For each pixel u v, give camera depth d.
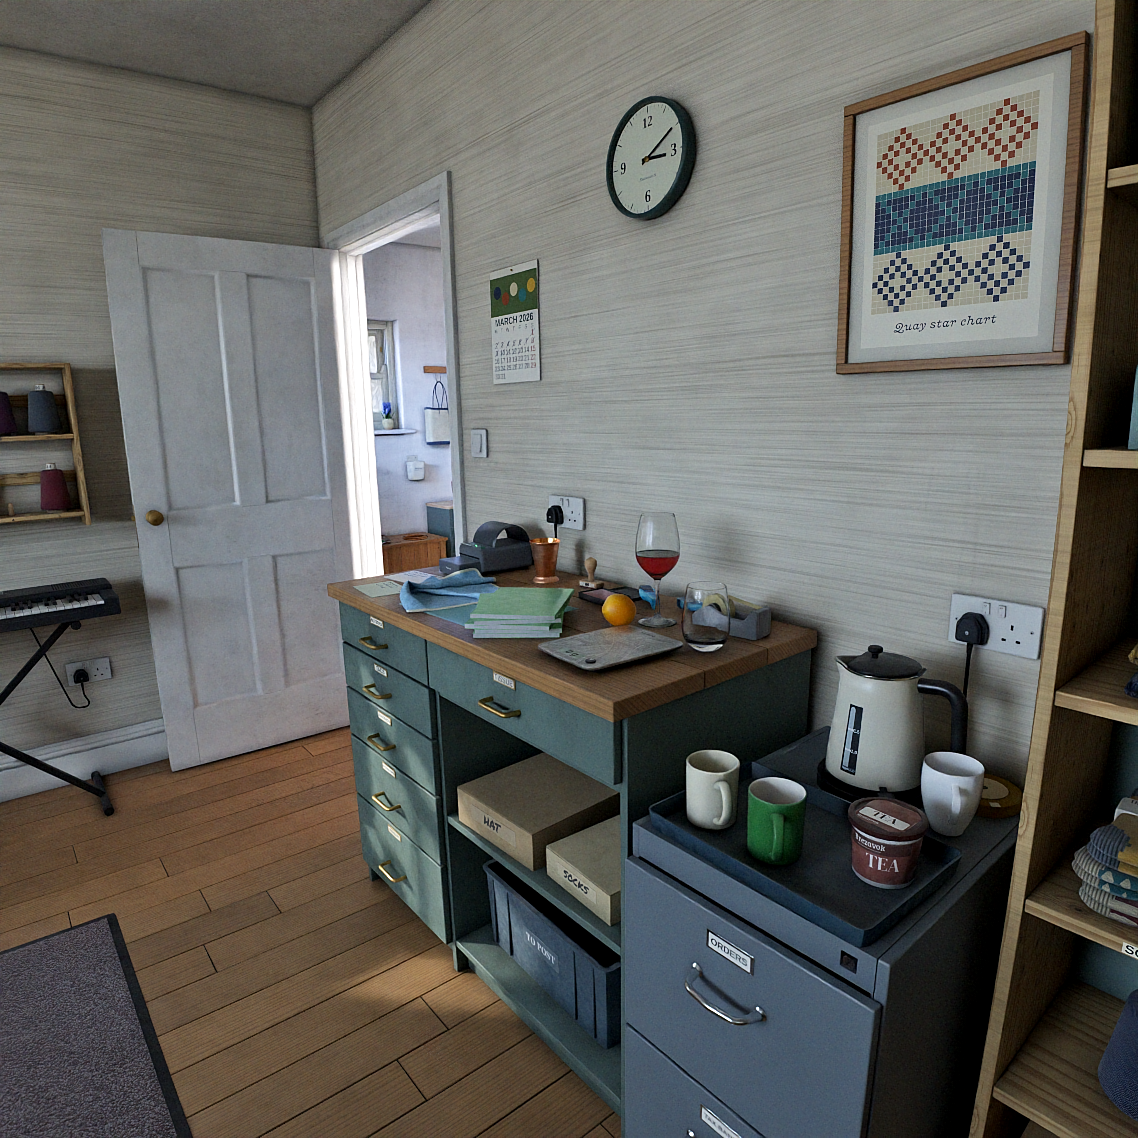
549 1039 1.545
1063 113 1.011
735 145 1.454
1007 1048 0.976
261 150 2.853
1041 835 0.903
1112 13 0.696
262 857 2.265
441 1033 1.594
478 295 2.217
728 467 1.591
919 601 1.305
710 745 1.296
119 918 1.971
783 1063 0.932
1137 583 1.016
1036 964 0.998
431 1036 1.584
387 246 5.282
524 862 1.489
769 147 1.397
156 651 2.717
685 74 1.519
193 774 2.812
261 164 2.862
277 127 2.876
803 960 0.900
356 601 1.814
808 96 1.318
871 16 1.206
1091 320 0.759
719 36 1.441
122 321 2.489
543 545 1.883
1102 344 0.785
